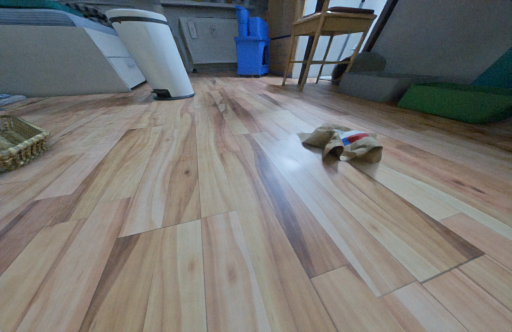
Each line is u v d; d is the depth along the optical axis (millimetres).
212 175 319
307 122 565
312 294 159
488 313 146
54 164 359
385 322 142
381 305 151
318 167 338
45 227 225
